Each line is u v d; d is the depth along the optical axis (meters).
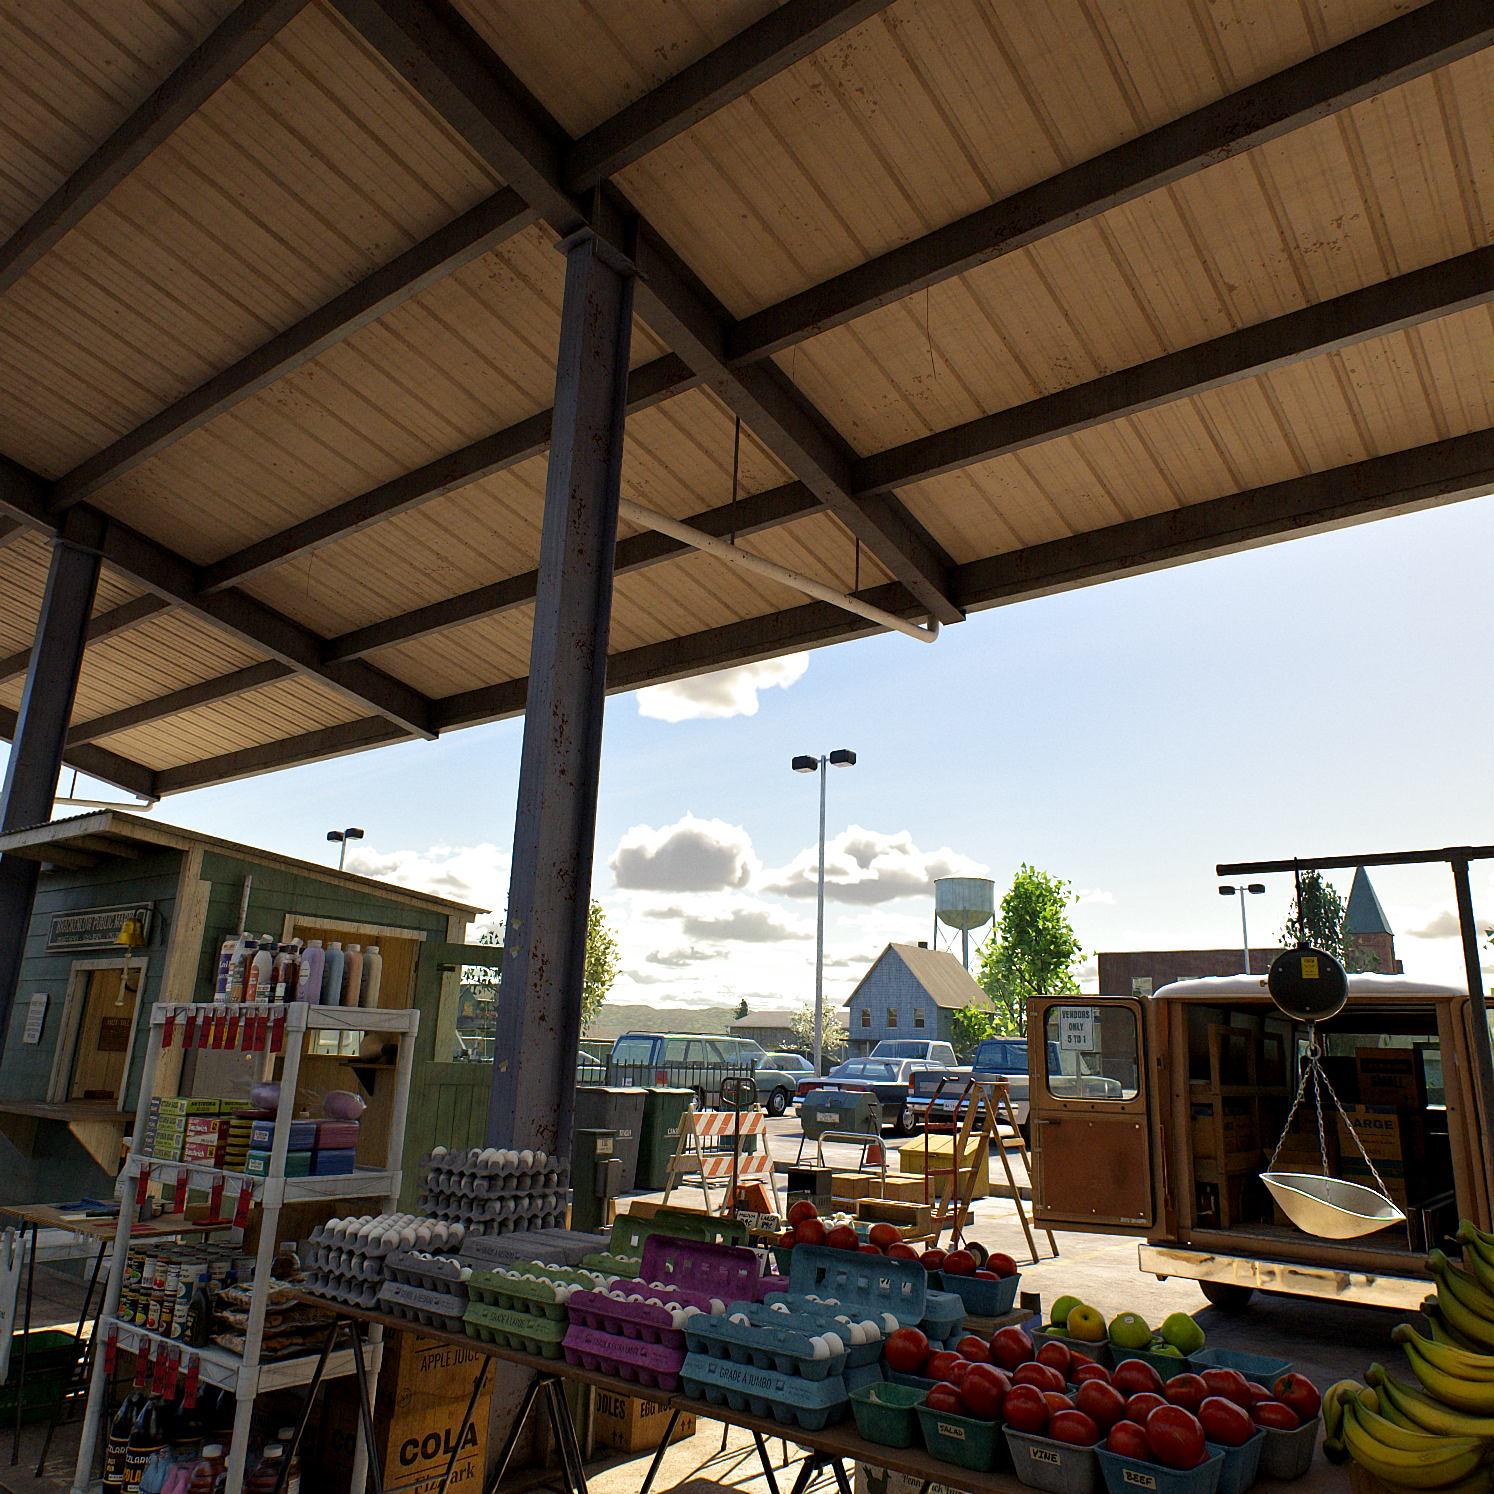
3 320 6.422
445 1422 3.348
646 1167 11.770
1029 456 6.054
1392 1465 1.516
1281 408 5.492
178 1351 3.063
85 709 11.837
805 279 5.234
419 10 4.284
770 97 4.452
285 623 9.207
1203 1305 6.927
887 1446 1.850
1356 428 5.508
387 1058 7.963
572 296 4.756
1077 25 4.018
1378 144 4.227
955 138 4.488
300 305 5.945
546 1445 3.776
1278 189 4.453
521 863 4.131
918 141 4.518
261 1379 2.894
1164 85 4.165
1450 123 4.139
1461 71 3.947
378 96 4.733
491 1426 3.693
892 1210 4.299
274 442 7.081
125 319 6.248
